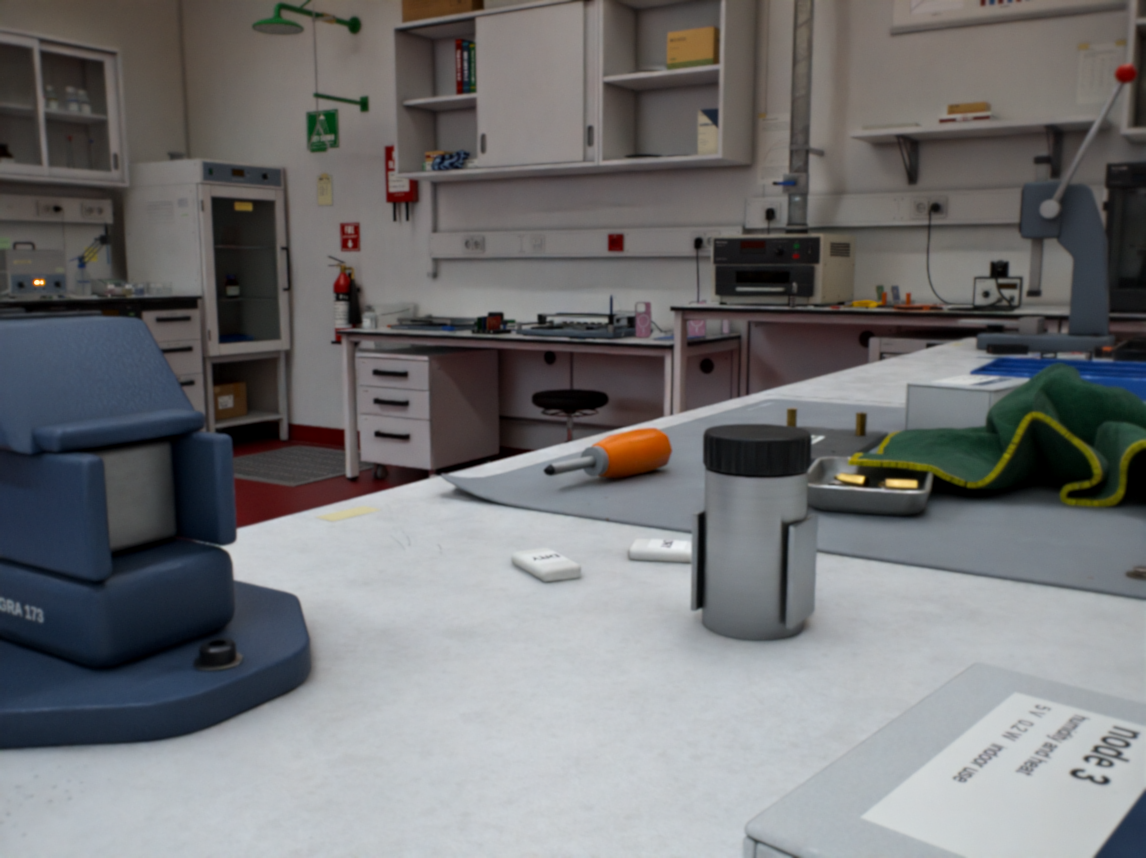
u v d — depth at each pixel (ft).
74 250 19.514
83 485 1.180
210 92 21.288
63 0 19.346
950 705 0.824
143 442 1.325
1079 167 13.180
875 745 0.755
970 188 13.891
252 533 2.054
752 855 0.650
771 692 1.286
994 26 13.479
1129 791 0.687
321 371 20.679
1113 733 0.772
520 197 17.664
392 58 17.322
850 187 14.724
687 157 14.783
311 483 17.092
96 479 1.187
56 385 1.283
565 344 14.528
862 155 14.578
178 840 0.956
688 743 1.149
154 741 1.155
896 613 1.578
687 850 0.939
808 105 13.949
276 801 1.026
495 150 16.509
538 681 1.321
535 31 15.838
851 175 14.694
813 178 14.984
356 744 1.148
